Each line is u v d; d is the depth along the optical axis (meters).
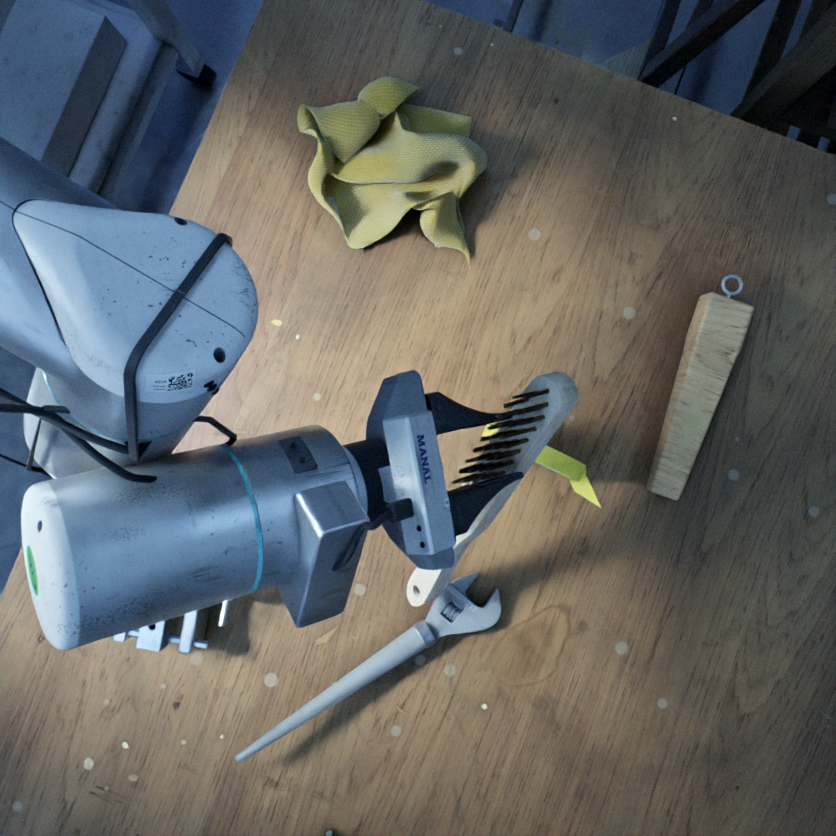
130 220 0.475
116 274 0.458
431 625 0.874
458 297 0.928
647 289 0.930
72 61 1.413
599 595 0.894
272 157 0.945
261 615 0.890
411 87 0.913
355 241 0.928
